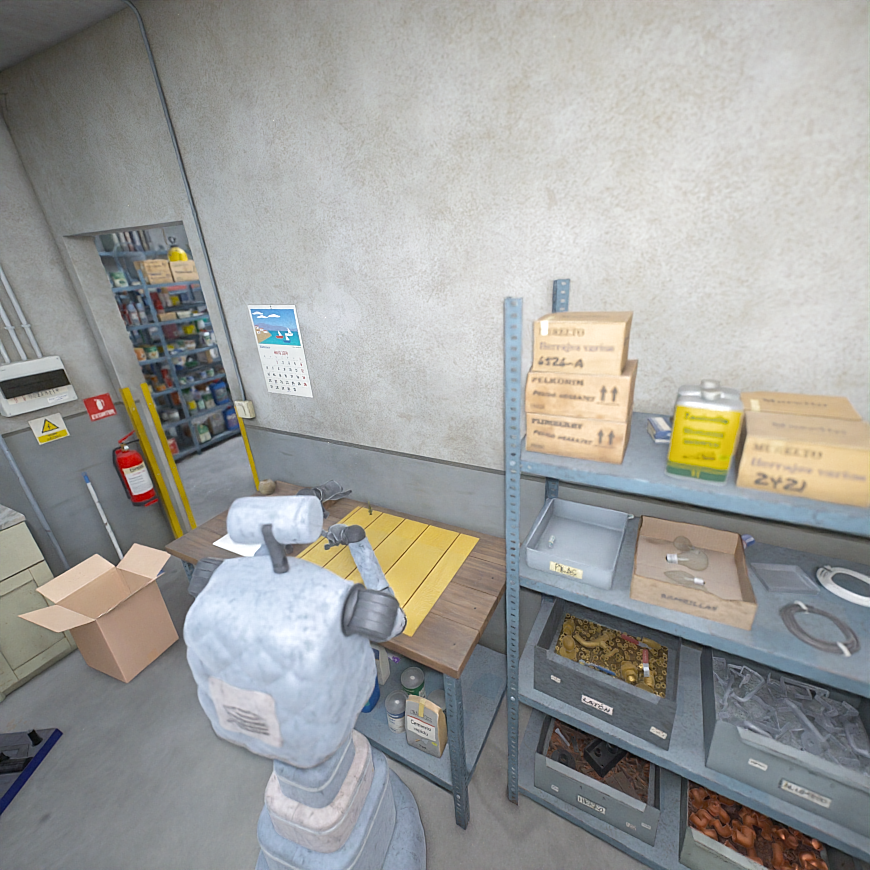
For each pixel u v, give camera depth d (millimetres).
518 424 1076
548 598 1823
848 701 1369
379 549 1800
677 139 1078
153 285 4396
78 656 2531
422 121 1344
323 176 1577
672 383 1286
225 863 1625
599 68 1099
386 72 1341
